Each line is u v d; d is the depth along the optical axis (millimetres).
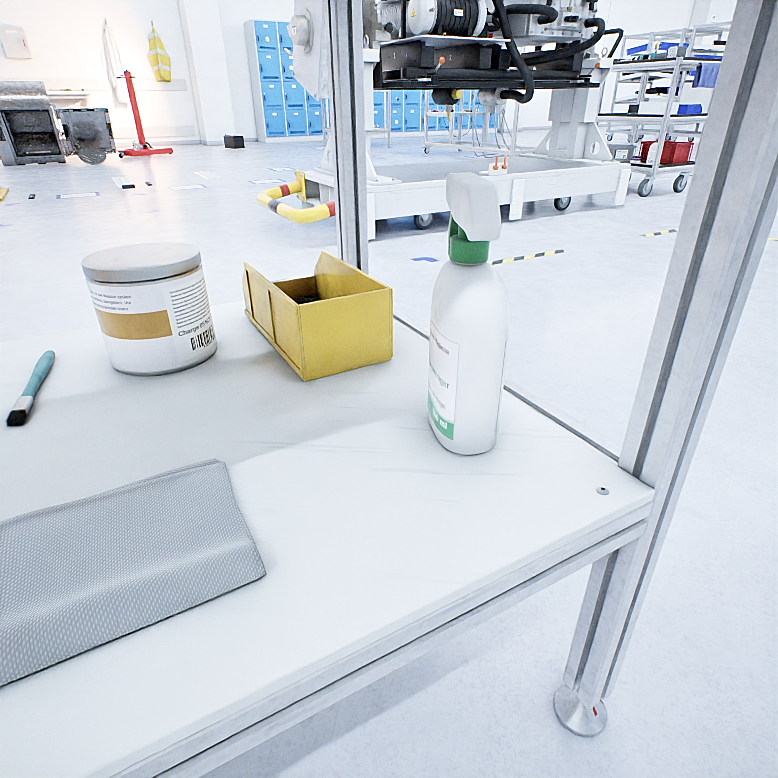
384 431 491
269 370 604
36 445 476
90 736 256
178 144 8858
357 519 388
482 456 455
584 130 3376
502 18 2653
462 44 2750
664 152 3822
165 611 310
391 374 593
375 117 9822
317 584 336
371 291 573
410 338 682
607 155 3297
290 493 414
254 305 700
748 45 289
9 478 434
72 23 7569
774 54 280
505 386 593
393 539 370
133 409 530
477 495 410
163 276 550
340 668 306
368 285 626
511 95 2921
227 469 442
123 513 386
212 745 289
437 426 464
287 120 9088
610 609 496
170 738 260
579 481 424
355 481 427
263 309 662
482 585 345
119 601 307
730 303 354
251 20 8259
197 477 422
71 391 564
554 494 410
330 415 517
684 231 346
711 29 7346
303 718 309
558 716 602
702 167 326
